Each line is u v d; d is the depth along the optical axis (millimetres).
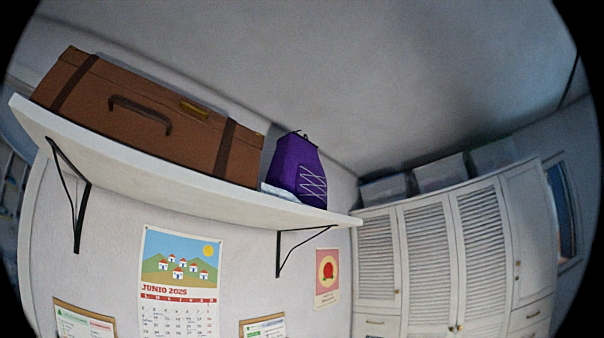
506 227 524
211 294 525
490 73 490
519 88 447
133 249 386
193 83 727
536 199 376
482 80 553
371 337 882
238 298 594
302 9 468
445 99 762
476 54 442
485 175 719
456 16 335
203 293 505
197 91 736
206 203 381
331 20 502
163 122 238
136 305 313
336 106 932
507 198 564
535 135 582
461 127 951
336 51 627
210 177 301
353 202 1569
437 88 709
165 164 244
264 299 673
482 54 424
